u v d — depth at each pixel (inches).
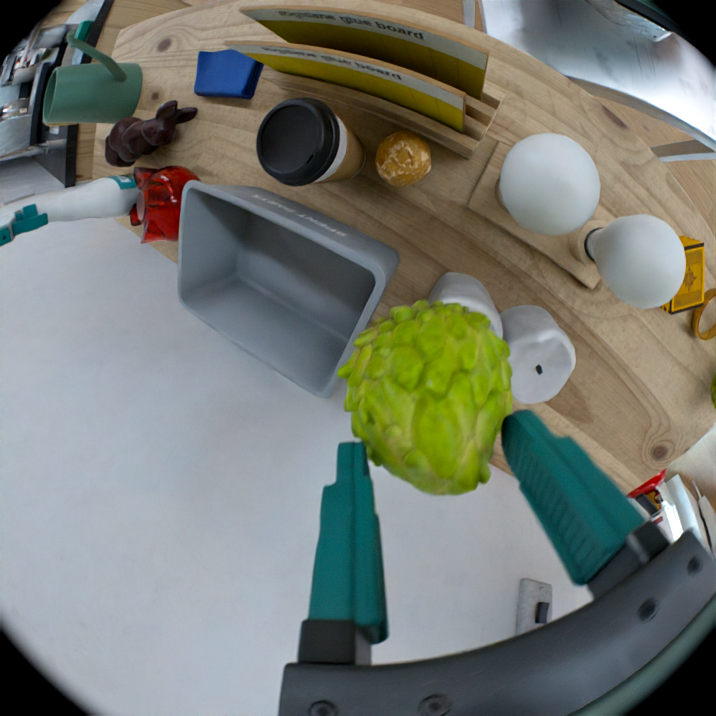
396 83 4.69
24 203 11.42
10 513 2.87
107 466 6.25
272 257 12.25
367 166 8.94
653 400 8.34
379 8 5.18
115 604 3.49
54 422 5.87
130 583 4.23
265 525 7.64
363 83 5.61
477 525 10.67
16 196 10.80
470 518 10.86
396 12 5.16
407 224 9.60
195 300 11.06
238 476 8.50
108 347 9.19
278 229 11.40
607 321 8.14
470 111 6.00
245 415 10.45
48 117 5.26
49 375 6.71
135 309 11.37
